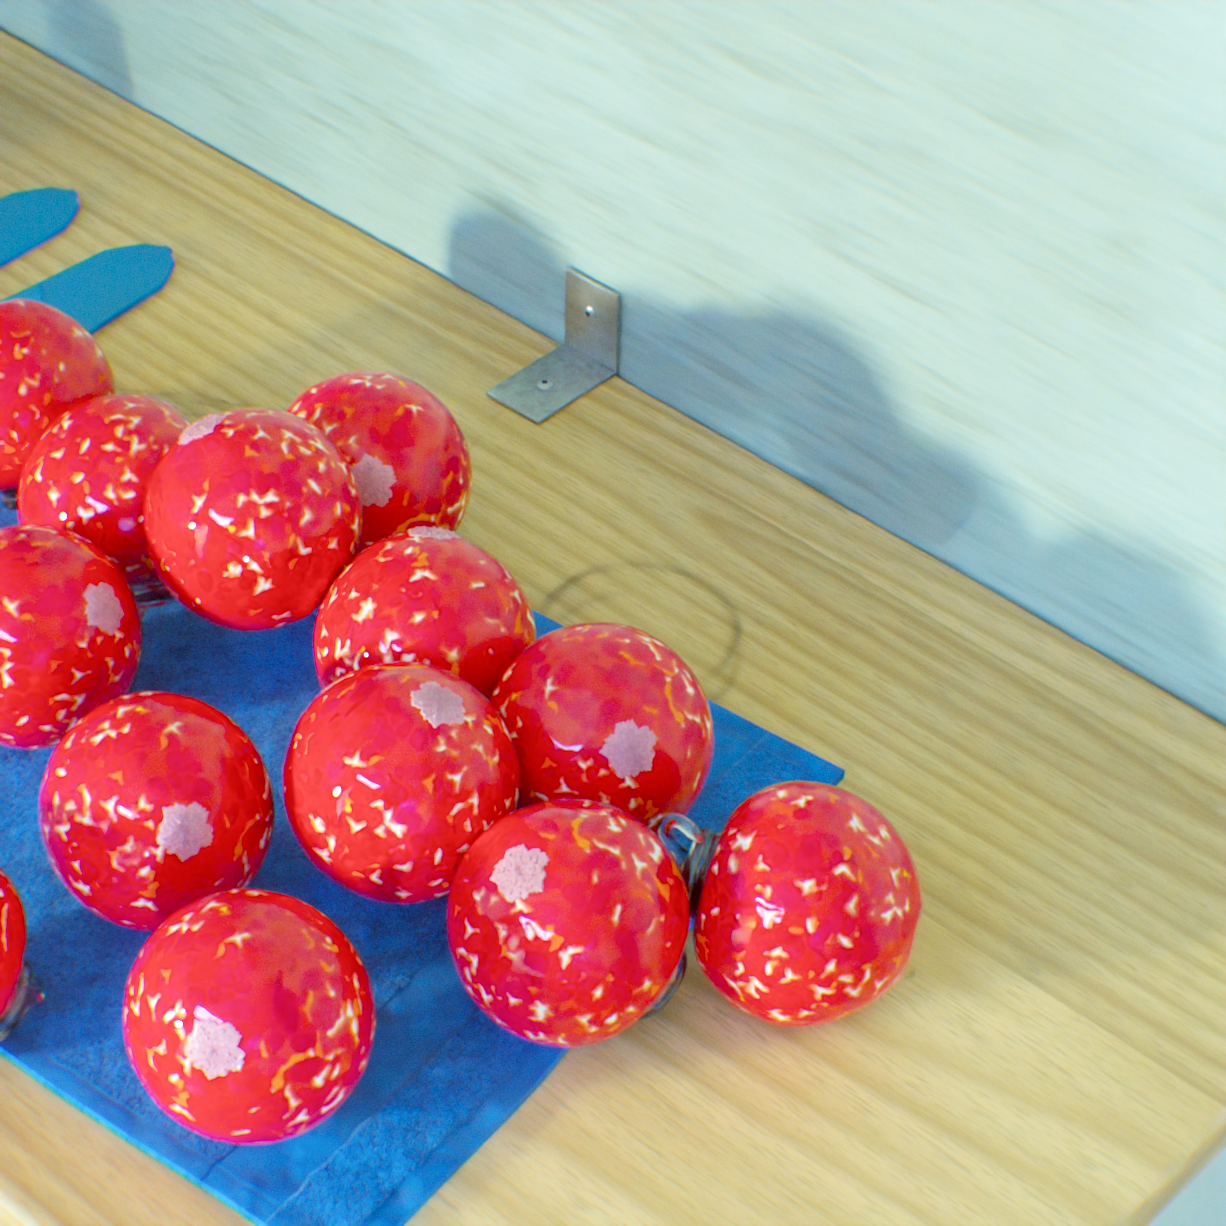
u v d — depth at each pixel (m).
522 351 1.306
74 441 1.124
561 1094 0.995
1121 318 1.081
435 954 1.035
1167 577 1.125
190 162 1.416
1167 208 1.041
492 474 1.241
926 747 1.124
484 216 1.311
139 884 0.991
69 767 0.999
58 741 1.083
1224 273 1.037
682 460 1.251
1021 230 1.095
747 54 1.151
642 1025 1.018
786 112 1.152
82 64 1.477
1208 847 1.086
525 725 1.029
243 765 1.007
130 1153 0.971
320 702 1.010
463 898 0.972
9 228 1.367
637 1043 1.012
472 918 0.967
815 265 1.181
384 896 1.008
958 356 1.149
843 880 0.971
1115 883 1.072
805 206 1.169
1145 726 1.135
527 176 1.278
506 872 0.962
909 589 1.192
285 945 0.929
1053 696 1.146
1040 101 1.059
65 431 1.130
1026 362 1.125
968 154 1.096
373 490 1.127
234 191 1.398
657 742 1.026
